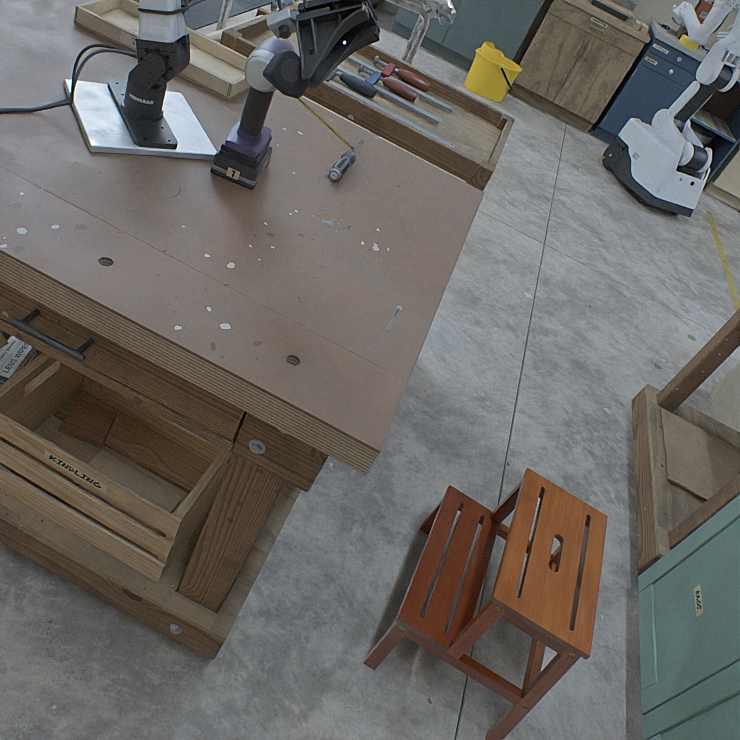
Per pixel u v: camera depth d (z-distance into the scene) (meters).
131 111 1.105
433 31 5.103
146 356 0.835
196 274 0.914
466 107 1.908
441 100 1.888
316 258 1.050
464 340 2.556
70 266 0.836
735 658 1.353
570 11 4.756
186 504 1.183
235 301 0.903
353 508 1.792
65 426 1.427
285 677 1.411
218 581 1.226
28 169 0.945
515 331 2.738
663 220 4.396
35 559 1.317
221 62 1.449
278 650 1.447
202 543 1.176
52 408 1.439
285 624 1.495
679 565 1.708
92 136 1.042
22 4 1.318
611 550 2.035
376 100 1.701
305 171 1.245
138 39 1.031
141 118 1.116
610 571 1.971
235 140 1.075
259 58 0.980
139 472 1.412
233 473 1.048
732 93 5.201
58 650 1.285
